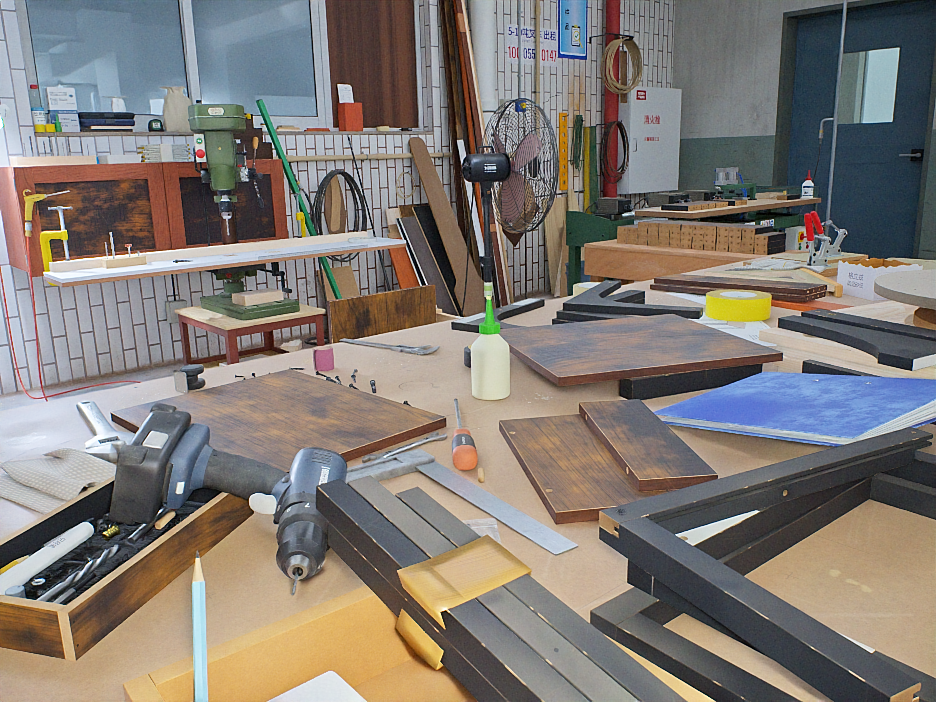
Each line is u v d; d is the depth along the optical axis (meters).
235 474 0.798
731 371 1.281
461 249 5.135
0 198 3.683
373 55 5.067
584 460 0.952
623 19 6.441
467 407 1.212
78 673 0.601
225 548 0.790
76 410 1.250
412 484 0.932
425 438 1.070
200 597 0.493
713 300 1.786
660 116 6.655
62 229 3.216
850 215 6.244
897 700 0.436
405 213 5.204
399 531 0.561
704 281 2.082
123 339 4.215
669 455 0.921
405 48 5.220
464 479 0.928
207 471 0.796
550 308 1.968
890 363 1.111
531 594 0.506
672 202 4.417
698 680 0.543
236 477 0.797
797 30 6.268
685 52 6.866
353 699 0.447
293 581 0.725
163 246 3.877
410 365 1.465
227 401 1.225
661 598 0.627
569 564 0.741
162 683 0.472
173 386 1.370
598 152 6.508
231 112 3.369
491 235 5.243
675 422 1.092
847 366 1.221
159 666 0.607
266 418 1.139
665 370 1.231
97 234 3.671
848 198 6.232
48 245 3.243
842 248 6.338
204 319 3.557
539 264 6.262
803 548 0.758
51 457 1.035
